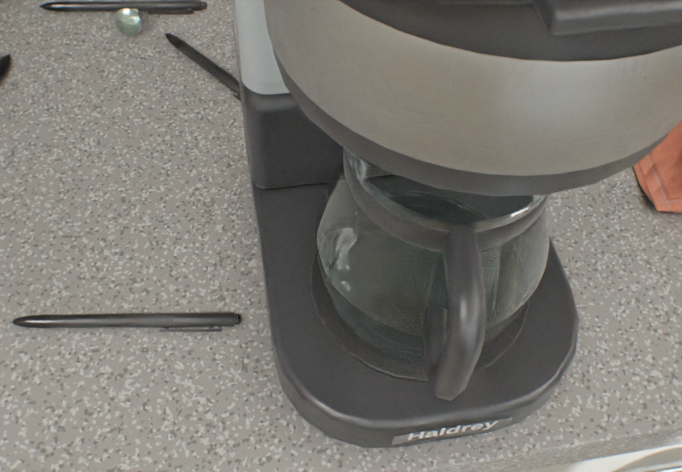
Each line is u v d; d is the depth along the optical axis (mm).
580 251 524
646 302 501
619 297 503
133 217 528
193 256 510
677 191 545
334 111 247
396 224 333
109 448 431
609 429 448
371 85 225
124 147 566
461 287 305
